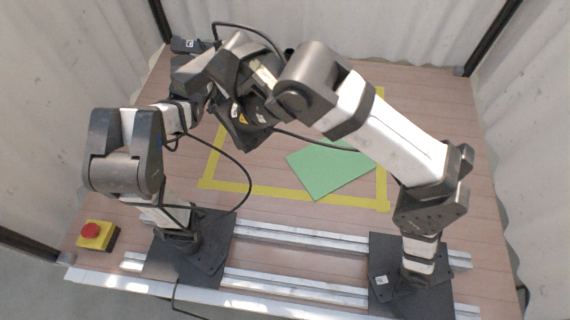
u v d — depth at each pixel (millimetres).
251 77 349
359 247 786
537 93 810
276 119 390
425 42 1097
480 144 1001
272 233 802
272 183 922
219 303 755
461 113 1067
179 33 1230
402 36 1098
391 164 379
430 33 1065
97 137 434
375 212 877
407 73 1164
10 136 675
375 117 343
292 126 1031
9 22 624
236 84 370
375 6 1022
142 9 1077
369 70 1171
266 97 378
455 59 1161
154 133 448
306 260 807
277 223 858
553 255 706
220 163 955
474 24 1033
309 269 796
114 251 814
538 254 753
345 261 807
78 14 818
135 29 1076
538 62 821
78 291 1579
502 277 790
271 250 820
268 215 870
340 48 1191
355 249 783
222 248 765
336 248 787
